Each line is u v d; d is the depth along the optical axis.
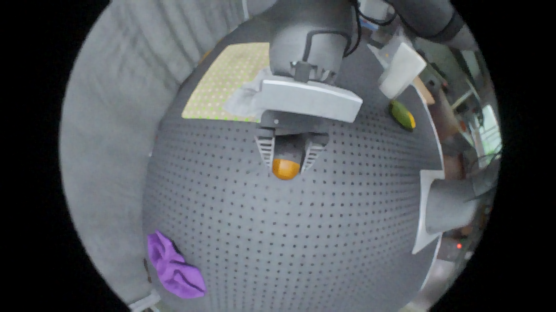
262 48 0.457
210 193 0.251
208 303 0.115
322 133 0.198
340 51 0.111
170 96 0.337
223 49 0.480
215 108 0.334
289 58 0.114
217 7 0.358
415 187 0.236
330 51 0.104
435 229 0.121
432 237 0.133
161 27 0.163
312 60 0.109
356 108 0.097
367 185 0.253
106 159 0.098
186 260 0.175
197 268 0.168
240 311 0.117
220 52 0.469
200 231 0.215
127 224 0.135
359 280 0.153
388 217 0.217
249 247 0.209
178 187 0.251
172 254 0.158
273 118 0.169
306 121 0.171
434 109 0.779
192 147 0.292
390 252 0.173
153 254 0.130
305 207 0.243
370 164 0.272
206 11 0.323
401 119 0.293
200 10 0.274
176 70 0.344
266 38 0.506
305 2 0.064
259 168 0.274
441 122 0.672
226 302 0.130
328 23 0.083
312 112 0.103
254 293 0.155
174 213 0.224
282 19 0.089
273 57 0.127
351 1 0.058
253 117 0.319
